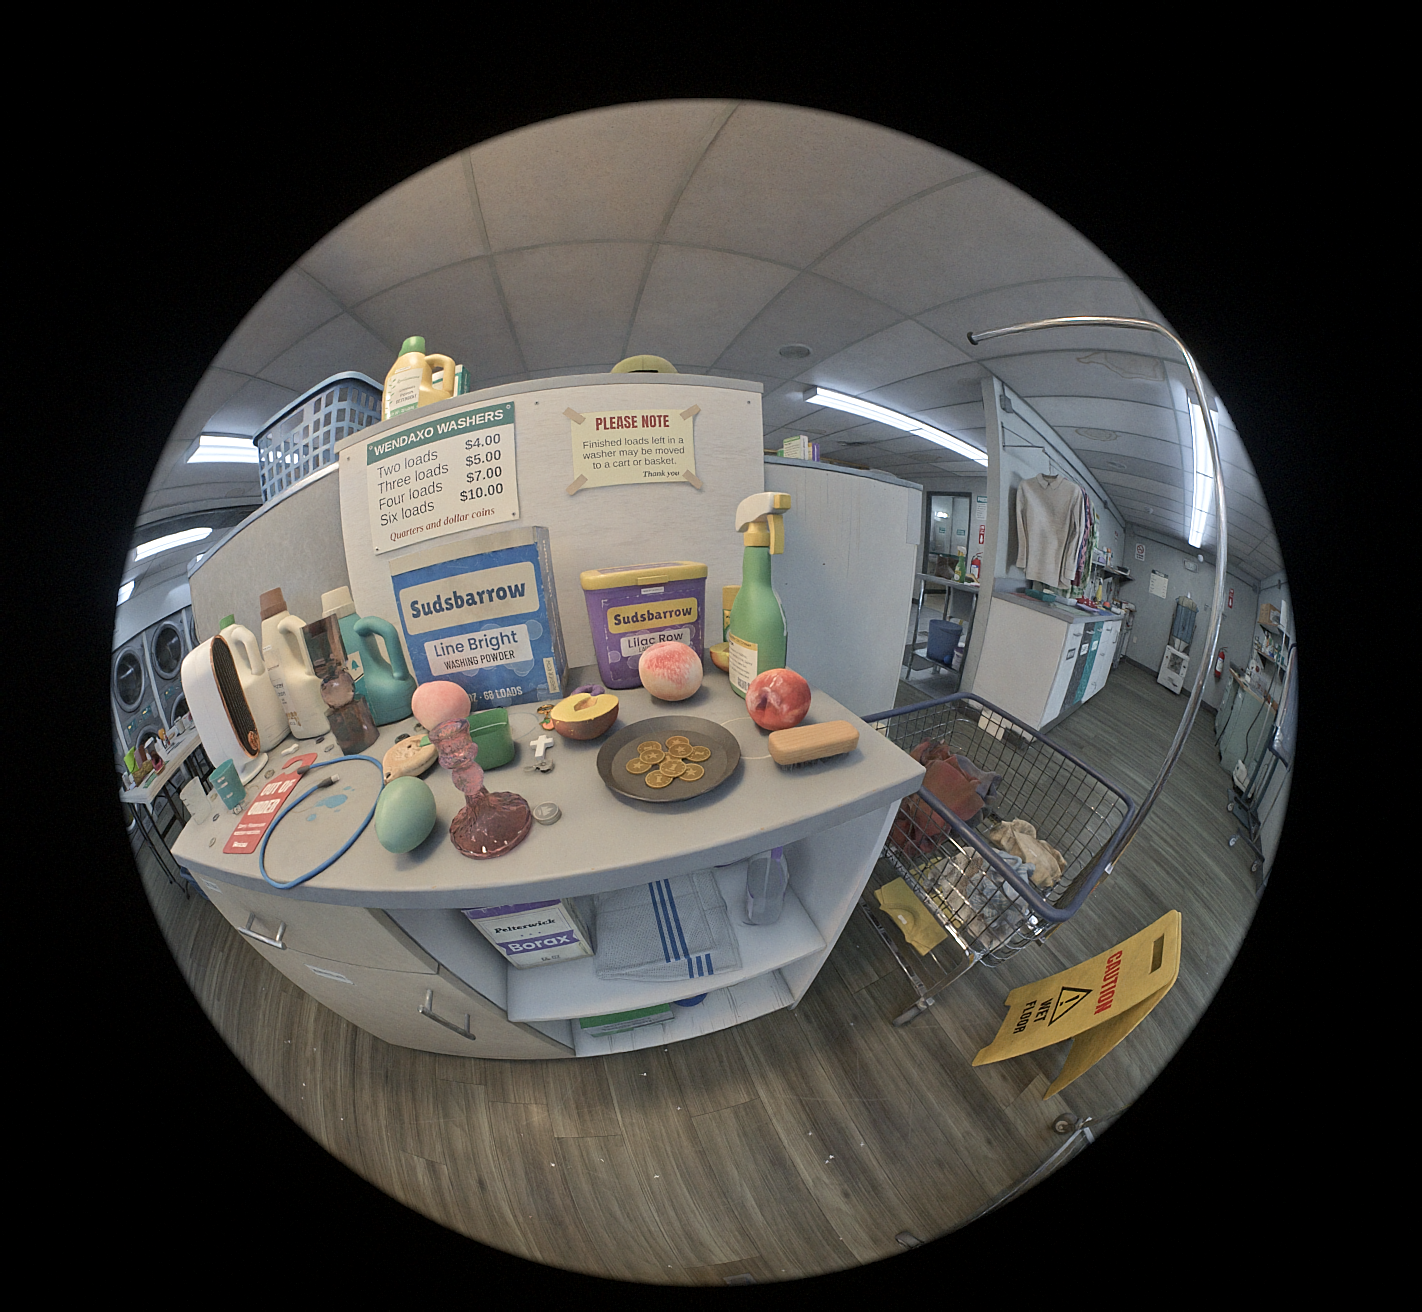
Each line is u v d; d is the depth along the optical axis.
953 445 2.517
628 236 0.496
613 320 1.092
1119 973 0.206
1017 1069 0.307
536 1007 0.394
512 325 0.917
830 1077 0.509
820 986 0.773
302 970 0.200
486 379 1.374
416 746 0.346
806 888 0.571
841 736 0.330
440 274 0.373
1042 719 1.510
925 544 5.115
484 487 0.464
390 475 0.385
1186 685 1.861
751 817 0.288
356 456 0.338
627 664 0.511
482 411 0.402
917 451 3.287
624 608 0.473
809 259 0.620
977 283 0.419
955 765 0.695
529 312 0.857
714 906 0.599
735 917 0.580
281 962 0.178
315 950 0.196
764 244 0.562
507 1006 0.384
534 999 0.407
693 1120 0.431
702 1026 0.624
